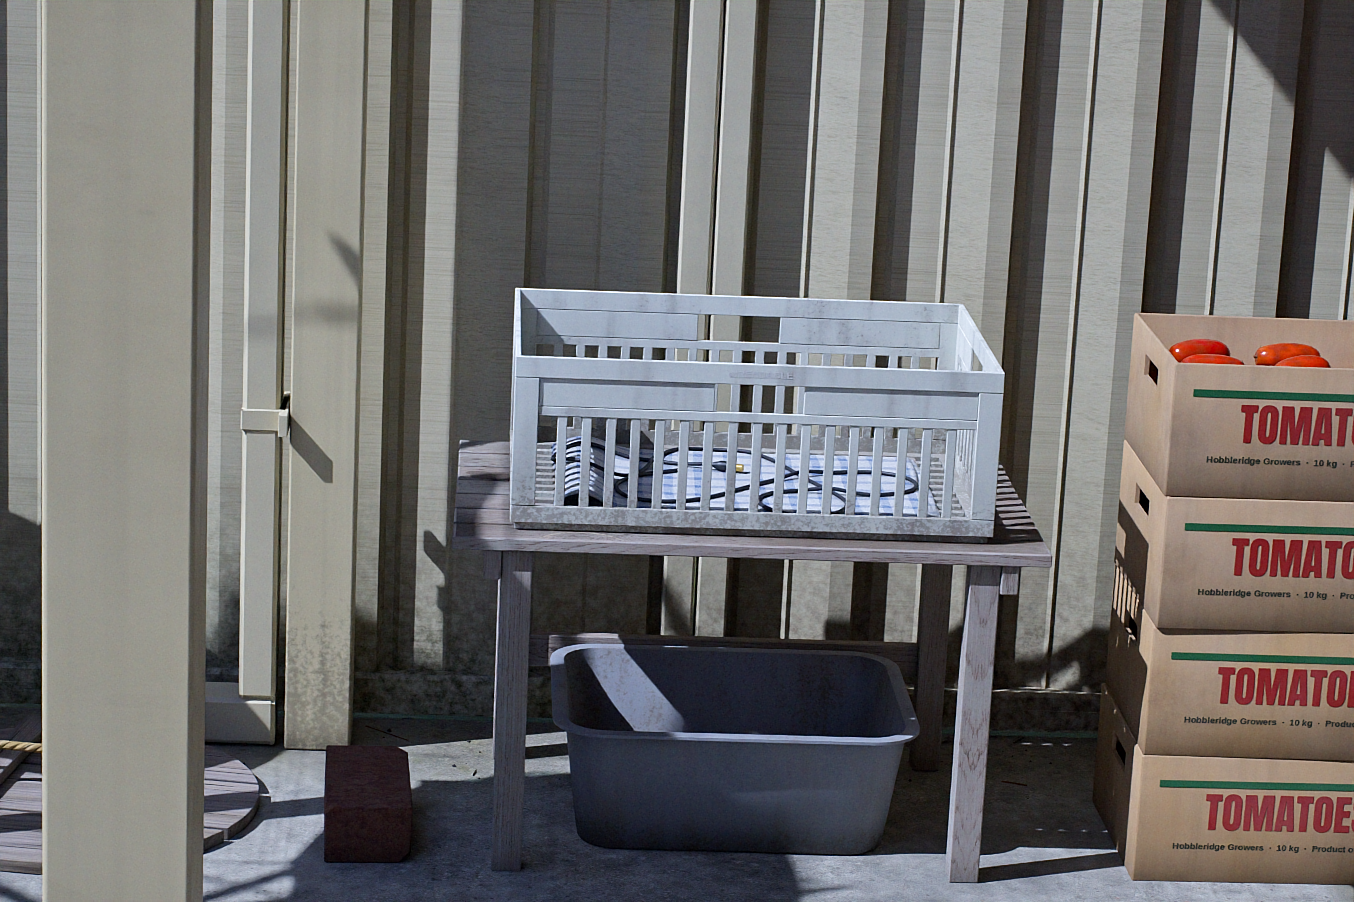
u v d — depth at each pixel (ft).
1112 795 14.758
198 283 6.485
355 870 14.006
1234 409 13.806
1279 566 13.974
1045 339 15.660
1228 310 15.636
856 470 13.799
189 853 6.763
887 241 15.545
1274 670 14.095
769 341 15.599
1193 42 15.344
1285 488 13.903
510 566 13.735
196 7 6.334
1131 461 14.606
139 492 6.565
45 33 6.332
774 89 15.306
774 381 13.676
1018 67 15.268
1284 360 14.244
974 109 15.335
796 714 15.300
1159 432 14.025
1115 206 15.467
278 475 15.071
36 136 15.183
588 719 15.231
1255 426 13.829
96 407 6.518
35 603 15.737
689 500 14.090
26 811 14.341
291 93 15.200
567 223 15.412
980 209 15.438
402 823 14.057
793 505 14.130
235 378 15.457
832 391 13.707
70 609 6.618
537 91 15.295
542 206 15.427
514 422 13.667
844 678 15.290
